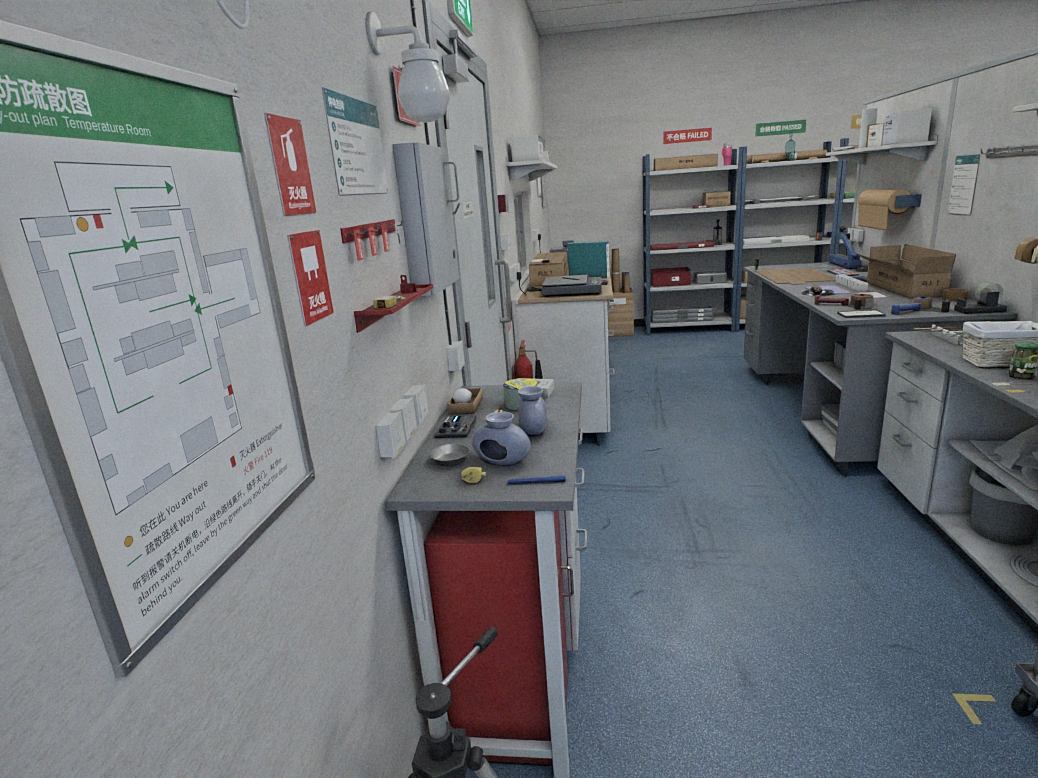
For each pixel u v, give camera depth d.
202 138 0.790
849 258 4.291
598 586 2.434
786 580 2.386
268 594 0.921
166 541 0.703
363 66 1.367
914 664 1.943
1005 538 2.328
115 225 0.643
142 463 0.670
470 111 2.533
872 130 3.765
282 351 0.969
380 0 1.490
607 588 2.417
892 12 5.514
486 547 1.470
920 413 2.594
